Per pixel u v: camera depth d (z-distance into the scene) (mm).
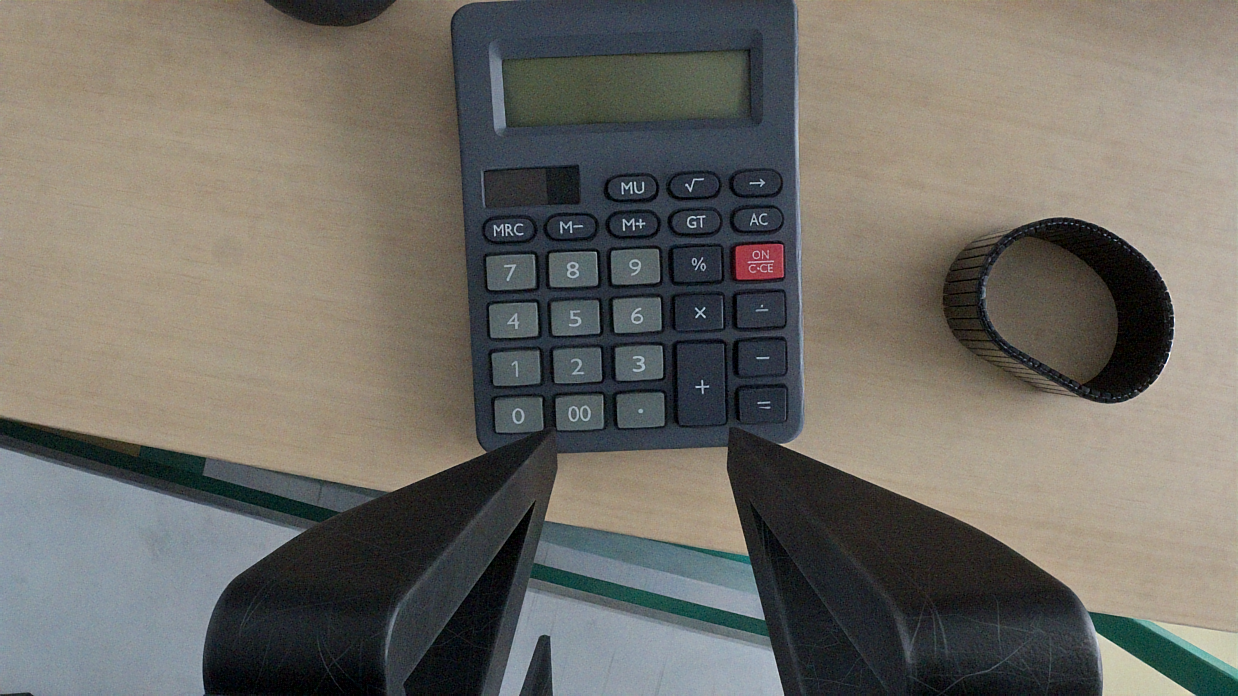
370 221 238
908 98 233
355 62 236
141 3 236
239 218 238
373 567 79
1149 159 233
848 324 237
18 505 351
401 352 239
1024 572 73
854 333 237
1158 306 215
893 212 235
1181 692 997
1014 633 66
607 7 209
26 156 239
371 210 238
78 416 242
